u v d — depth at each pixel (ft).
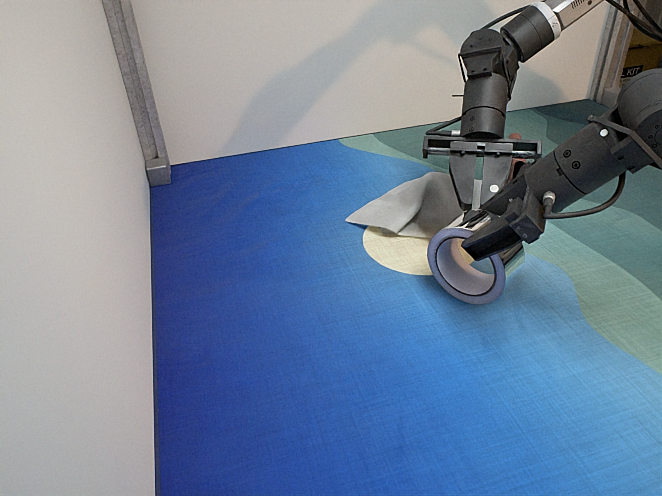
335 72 3.332
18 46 1.091
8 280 0.797
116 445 1.217
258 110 3.320
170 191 3.059
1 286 0.768
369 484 1.526
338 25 3.180
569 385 1.789
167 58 3.005
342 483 1.532
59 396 0.913
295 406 1.765
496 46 2.268
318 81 3.331
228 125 3.317
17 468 0.701
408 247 2.496
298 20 3.098
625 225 2.572
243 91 3.229
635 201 2.752
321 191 2.983
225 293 2.271
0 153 0.870
